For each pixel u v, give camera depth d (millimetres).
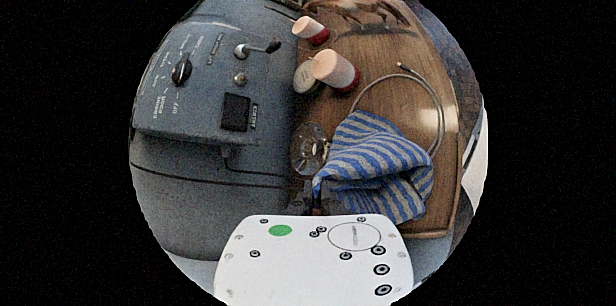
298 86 449
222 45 259
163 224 224
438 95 235
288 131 512
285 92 514
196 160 328
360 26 369
